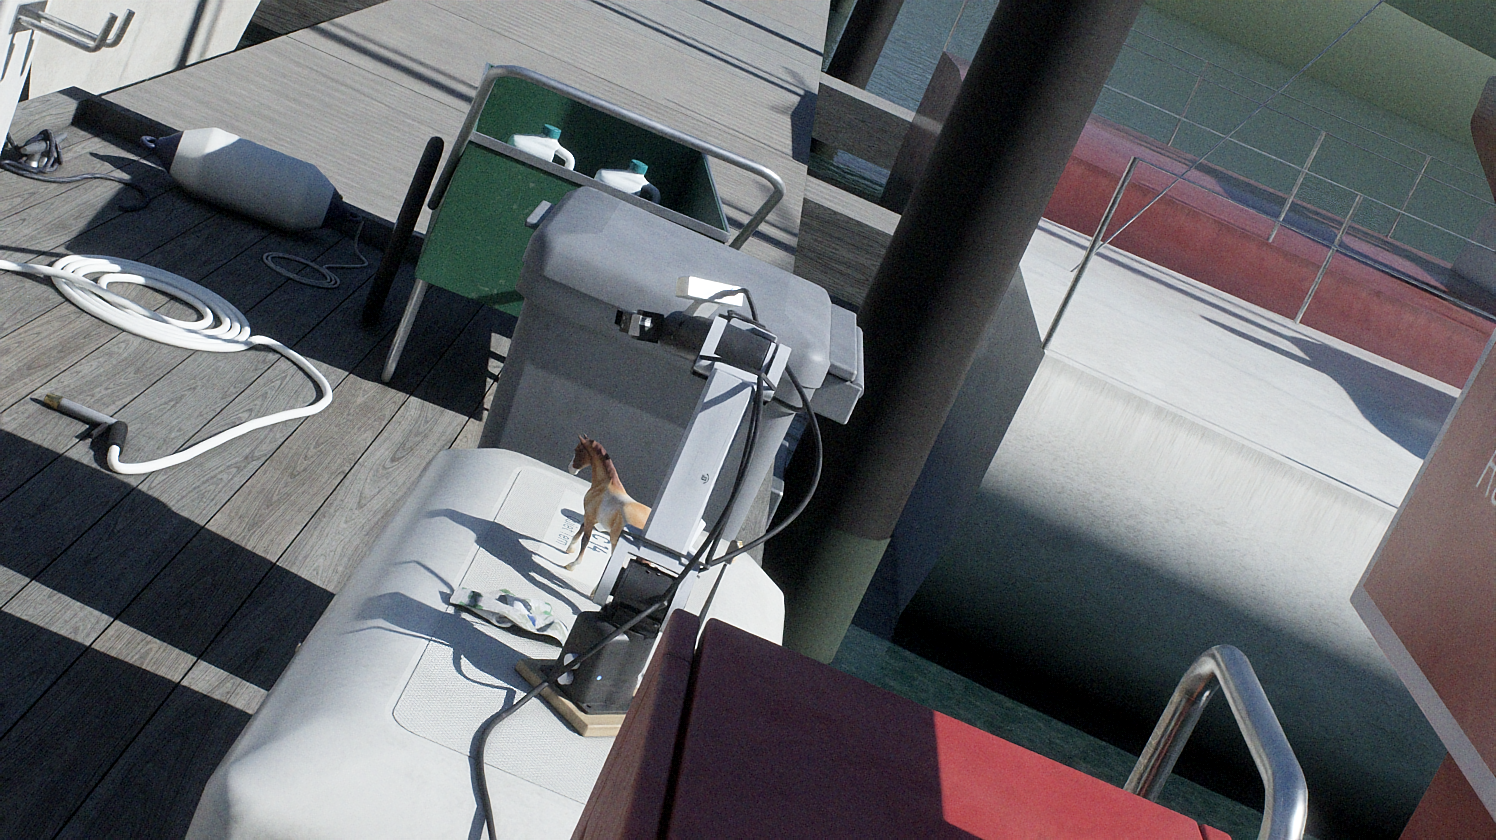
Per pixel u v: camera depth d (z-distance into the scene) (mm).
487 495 2717
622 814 671
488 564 2496
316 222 5734
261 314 5032
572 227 3127
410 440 4650
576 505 2807
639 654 2218
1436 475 780
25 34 4138
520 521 2669
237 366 4634
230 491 3989
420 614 2296
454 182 4682
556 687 2223
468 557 2494
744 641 828
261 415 4420
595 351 3100
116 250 5029
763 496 5087
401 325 5103
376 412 4727
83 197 5308
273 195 5659
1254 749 1327
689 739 725
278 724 2018
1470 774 657
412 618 2280
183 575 3581
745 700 774
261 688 3327
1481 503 731
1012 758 830
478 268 4745
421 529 2573
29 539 3472
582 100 4276
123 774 2935
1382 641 766
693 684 781
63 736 2962
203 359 4587
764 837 678
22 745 2898
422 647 2216
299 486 4149
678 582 2170
